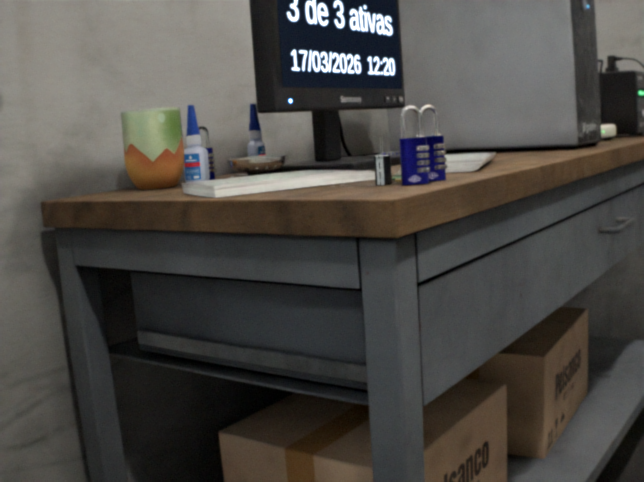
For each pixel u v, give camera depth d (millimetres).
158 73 1175
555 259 1045
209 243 810
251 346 874
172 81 1200
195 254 825
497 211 861
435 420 1073
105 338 1008
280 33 975
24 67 977
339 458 972
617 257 1339
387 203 661
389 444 714
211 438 1297
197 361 953
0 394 961
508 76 1325
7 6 948
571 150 1274
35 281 1005
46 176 1014
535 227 966
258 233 755
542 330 1475
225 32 1295
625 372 1750
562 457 1342
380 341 701
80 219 925
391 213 660
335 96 1097
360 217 680
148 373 1177
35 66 991
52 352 1029
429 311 738
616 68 1796
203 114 1260
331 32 1084
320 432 1063
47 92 1009
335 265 716
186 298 926
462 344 802
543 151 1295
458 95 1388
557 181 1007
